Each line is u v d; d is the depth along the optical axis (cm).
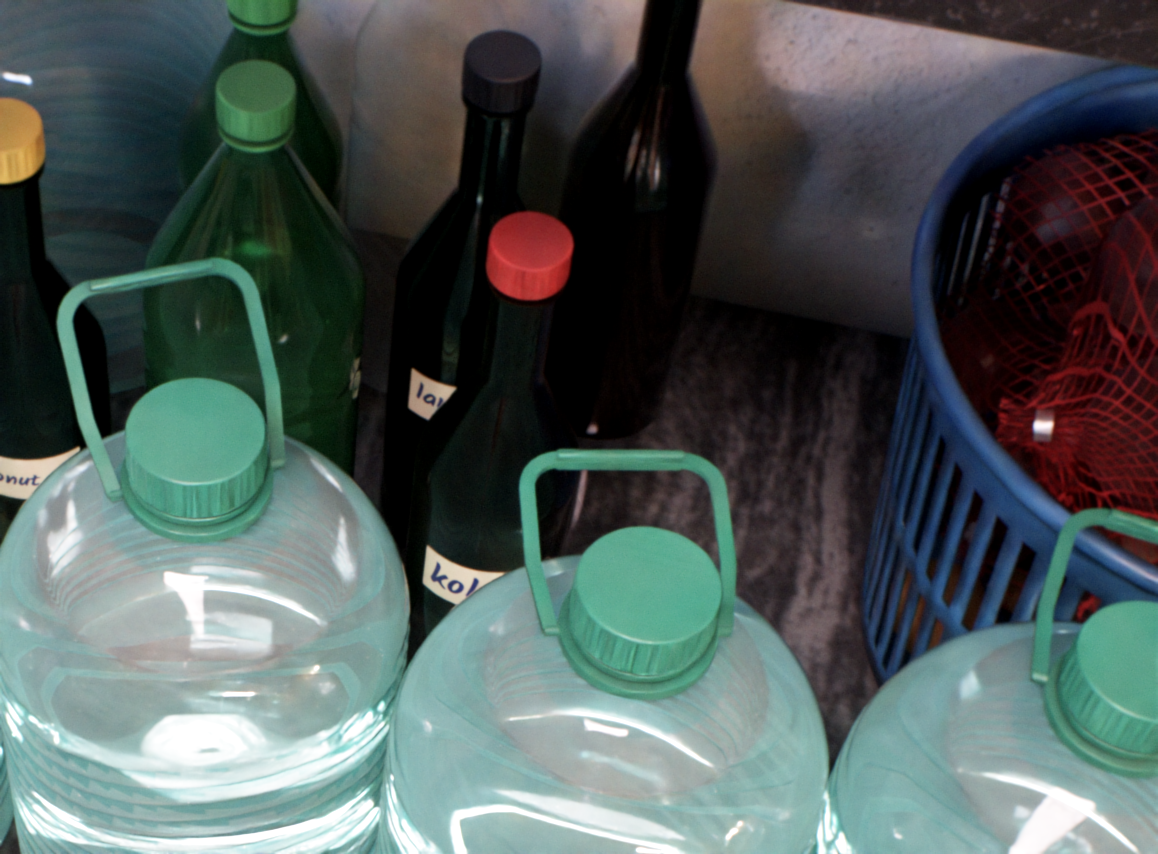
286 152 90.8
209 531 83.9
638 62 116.0
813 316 126.8
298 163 91.8
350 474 105.1
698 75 115.7
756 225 122.6
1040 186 100.7
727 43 113.7
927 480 99.8
